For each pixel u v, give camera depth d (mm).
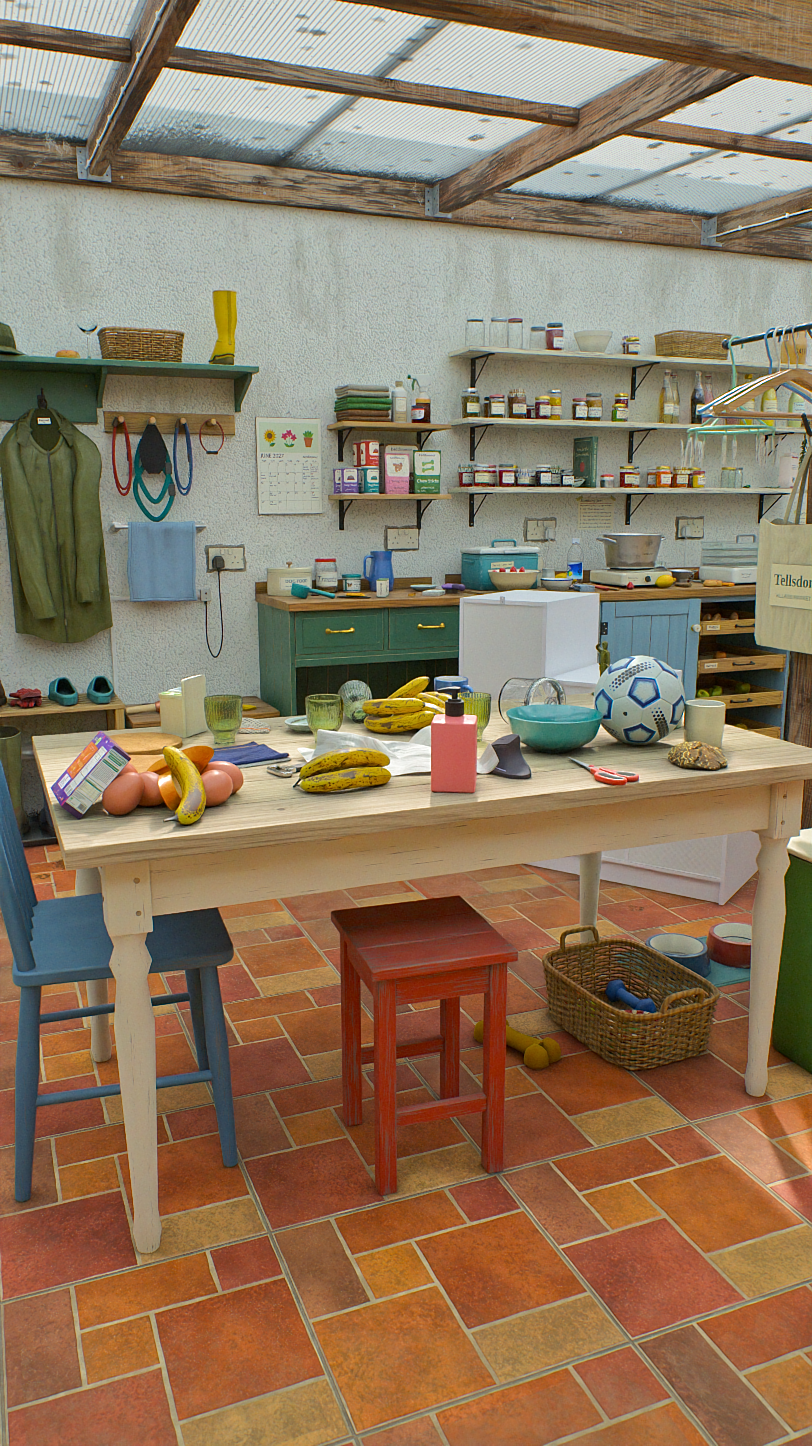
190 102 3377
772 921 2176
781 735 5031
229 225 4156
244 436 4339
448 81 3131
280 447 4389
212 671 4484
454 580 4785
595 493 4975
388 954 1902
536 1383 1532
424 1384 1531
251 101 3354
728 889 3398
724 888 3357
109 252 4015
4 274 3898
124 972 1678
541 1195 1952
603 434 4954
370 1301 1694
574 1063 2415
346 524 4575
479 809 1798
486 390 4693
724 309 5063
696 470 5184
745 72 2211
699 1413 1480
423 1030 2571
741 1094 2285
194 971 2305
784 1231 1853
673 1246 1815
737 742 2237
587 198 4566
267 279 4250
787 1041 2423
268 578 4349
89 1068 2403
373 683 4750
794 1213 1901
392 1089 1912
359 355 4450
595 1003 2416
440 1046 2209
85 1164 2050
